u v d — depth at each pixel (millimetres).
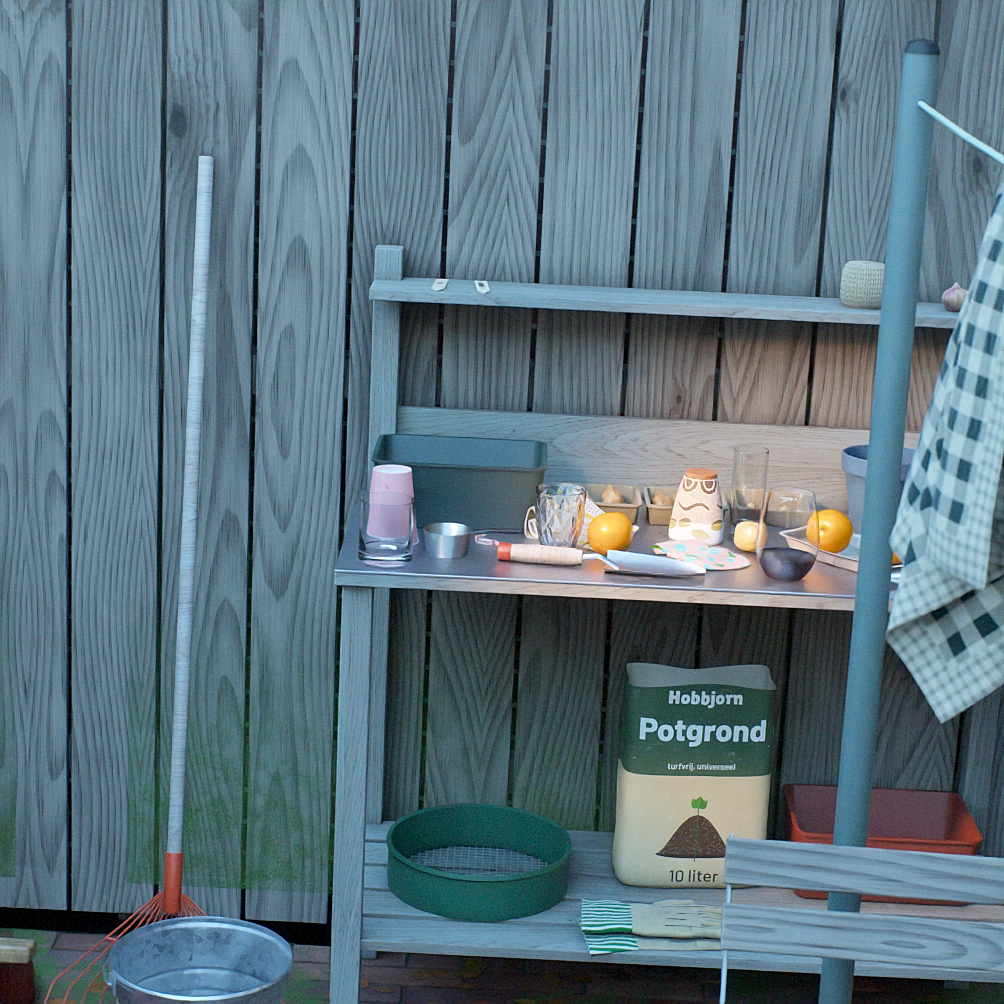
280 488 3782
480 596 3823
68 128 3879
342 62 3607
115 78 3620
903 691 3850
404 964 3928
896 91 3602
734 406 3733
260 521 3797
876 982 3954
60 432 3766
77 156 3652
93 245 3687
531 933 3474
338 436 3758
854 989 3917
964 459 1826
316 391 3740
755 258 3672
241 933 3466
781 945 2363
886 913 3612
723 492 3743
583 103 3616
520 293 3566
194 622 3844
